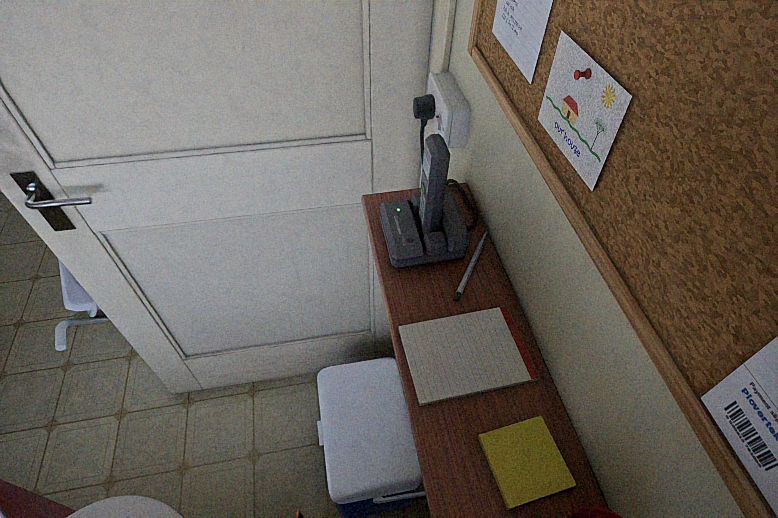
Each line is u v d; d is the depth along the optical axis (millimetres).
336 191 1079
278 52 823
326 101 912
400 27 813
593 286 453
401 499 1293
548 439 512
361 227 1204
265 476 1539
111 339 1849
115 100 840
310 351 1627
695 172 301
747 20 252
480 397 550
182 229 1105
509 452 503
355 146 991
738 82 262
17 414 1657
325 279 1347
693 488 356
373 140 987
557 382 557
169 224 1076
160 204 1022
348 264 1312
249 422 1650
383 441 1282
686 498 365
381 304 1475
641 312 367
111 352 1814
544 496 477
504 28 540
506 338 591
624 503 451
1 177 906
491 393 554
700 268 307
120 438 1610
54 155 902
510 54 534
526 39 492
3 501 258
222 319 1413
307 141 966
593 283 452
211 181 998
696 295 314
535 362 580
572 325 504
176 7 741
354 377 1398
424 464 502
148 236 1104
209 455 1578
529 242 581
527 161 556
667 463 381
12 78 781
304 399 1705
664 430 380
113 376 1752
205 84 845
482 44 616
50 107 830
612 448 459
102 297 1226
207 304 1344
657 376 379
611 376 444
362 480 1219
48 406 1677
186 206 1039
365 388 1377
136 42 771
